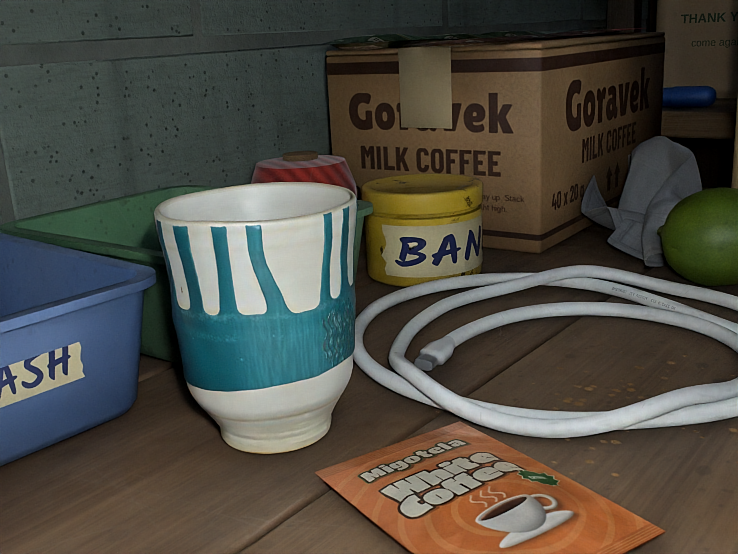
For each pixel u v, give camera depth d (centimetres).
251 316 31.2
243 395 32.5
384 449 33.4
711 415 34.6
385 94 66.2
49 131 56.8
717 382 38.9
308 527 29.1
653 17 139.4
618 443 33.6
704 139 139.4
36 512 31.0
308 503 31.1
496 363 42.5
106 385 36.9
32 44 55.2
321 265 31.7
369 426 36.4
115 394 37.4
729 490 30.0
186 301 32.2
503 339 45.7
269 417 33.1
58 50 56.8
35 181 56.4
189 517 30.1
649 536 26.7
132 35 61.0
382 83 66.1
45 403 34.7
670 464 32.0
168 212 34.4
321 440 35.4
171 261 32.2
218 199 36.9
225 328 31.5
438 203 53.6
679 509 29.0
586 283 52.6
